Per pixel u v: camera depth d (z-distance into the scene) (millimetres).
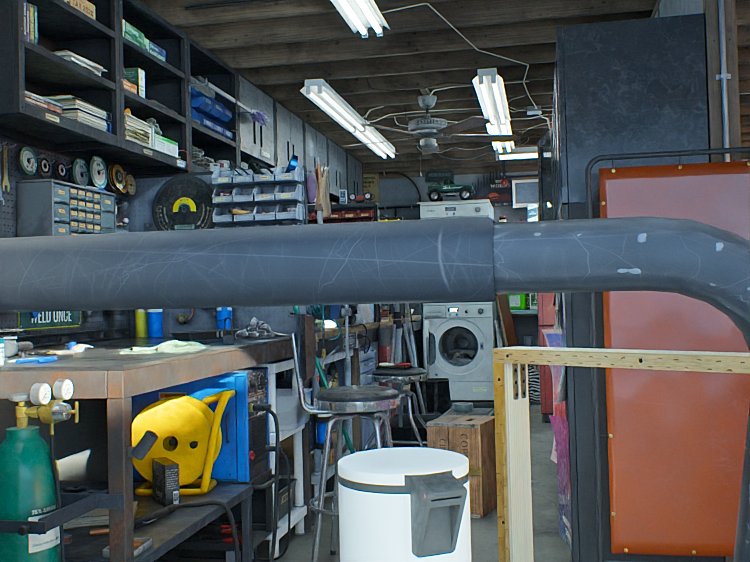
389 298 289
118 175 3928
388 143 7021
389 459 2147
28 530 1999
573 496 2933
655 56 2909
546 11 4231
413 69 5189
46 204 3335
